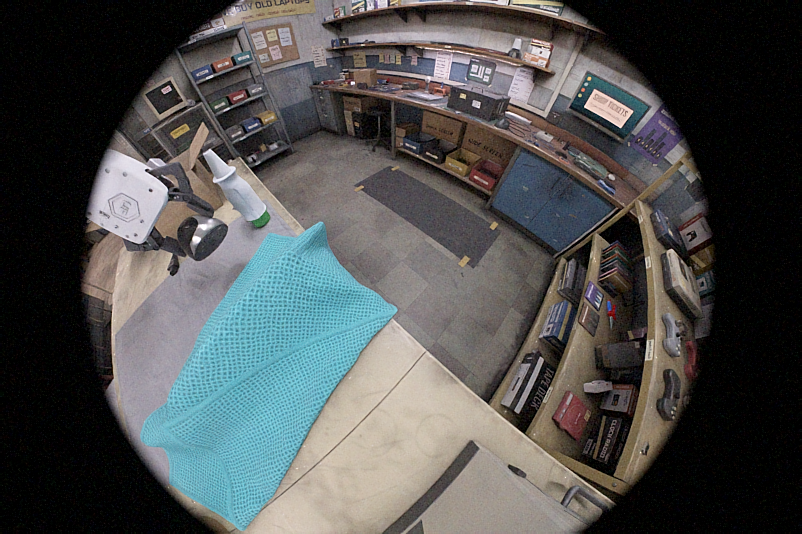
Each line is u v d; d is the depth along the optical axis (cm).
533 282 131.4
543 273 135.7
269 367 19.2
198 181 31.1
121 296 25.4
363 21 131.9
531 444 17.9
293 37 133.5
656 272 39.4
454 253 142.4
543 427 47.9
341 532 12.6
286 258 19.8
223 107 125.9
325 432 19.1
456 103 119.8
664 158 62.3
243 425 16.8
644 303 59.0
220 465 14.4
